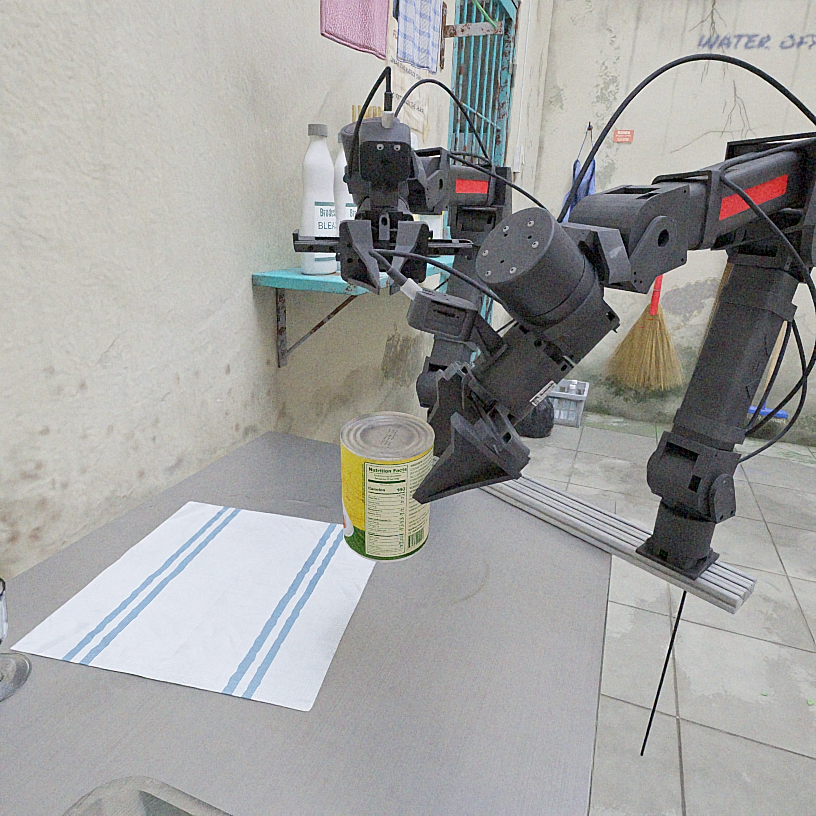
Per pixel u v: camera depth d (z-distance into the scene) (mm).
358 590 596
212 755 411
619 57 2864
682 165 2905
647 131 2918
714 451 552
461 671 498
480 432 389
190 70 735
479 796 390
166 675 478
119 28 628
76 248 626
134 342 725
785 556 2033
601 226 406
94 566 619
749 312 546
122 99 648
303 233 912
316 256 922
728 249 578
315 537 691
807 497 2487
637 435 3131
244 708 452
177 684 471
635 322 3172
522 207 2975
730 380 553
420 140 1514
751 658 1544
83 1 582
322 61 1019
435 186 631
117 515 743
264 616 553
